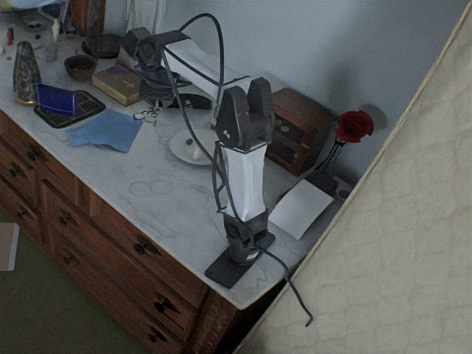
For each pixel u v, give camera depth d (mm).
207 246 1191
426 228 946
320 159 1486
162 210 1246
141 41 1053
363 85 1261
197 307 1283
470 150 850
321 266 1101
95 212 1420
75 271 1835
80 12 1680
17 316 1765
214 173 1029
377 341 1074
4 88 1477
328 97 1352
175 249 1168
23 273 1903
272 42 1377
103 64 1648
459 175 879
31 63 1347
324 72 1318
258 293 1120
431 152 894
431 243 948
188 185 1321
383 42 1160
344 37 1223
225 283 1113
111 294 1724
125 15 1509
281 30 1336
